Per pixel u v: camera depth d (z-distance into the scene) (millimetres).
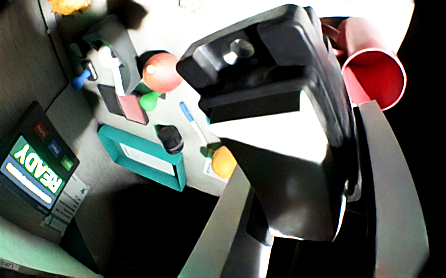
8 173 340
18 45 319
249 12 272
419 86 861
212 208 2103
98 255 997
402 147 1264
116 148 835
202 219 2150
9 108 358
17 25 288
